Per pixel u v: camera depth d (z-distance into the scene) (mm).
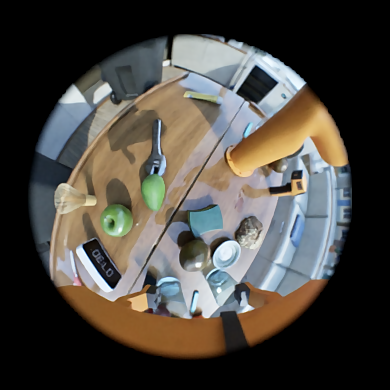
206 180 277
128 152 242
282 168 282
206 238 265
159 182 202
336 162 62
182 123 279
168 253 242
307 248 609
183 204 259
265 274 656
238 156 254
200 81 322
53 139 468
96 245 187
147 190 191
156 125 254
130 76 542
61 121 449
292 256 720
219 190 283
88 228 201
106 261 189
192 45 579
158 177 204
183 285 241
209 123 297
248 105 362
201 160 279
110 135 233
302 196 806
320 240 493
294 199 795
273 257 698
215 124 302
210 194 276
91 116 789
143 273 222
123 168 237
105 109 840
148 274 225
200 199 269
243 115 340
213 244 268
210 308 250
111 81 495
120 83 570
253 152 201
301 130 82
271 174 340
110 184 227
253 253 297
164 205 250
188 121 283
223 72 961
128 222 181
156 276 229
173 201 255
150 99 266
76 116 615
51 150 509
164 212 249
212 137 293
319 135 64
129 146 243
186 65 1027
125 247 221
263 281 626
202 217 239
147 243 234
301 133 86
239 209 292
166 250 242
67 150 701
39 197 201
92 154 218
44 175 231
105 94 831
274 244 785
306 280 413
